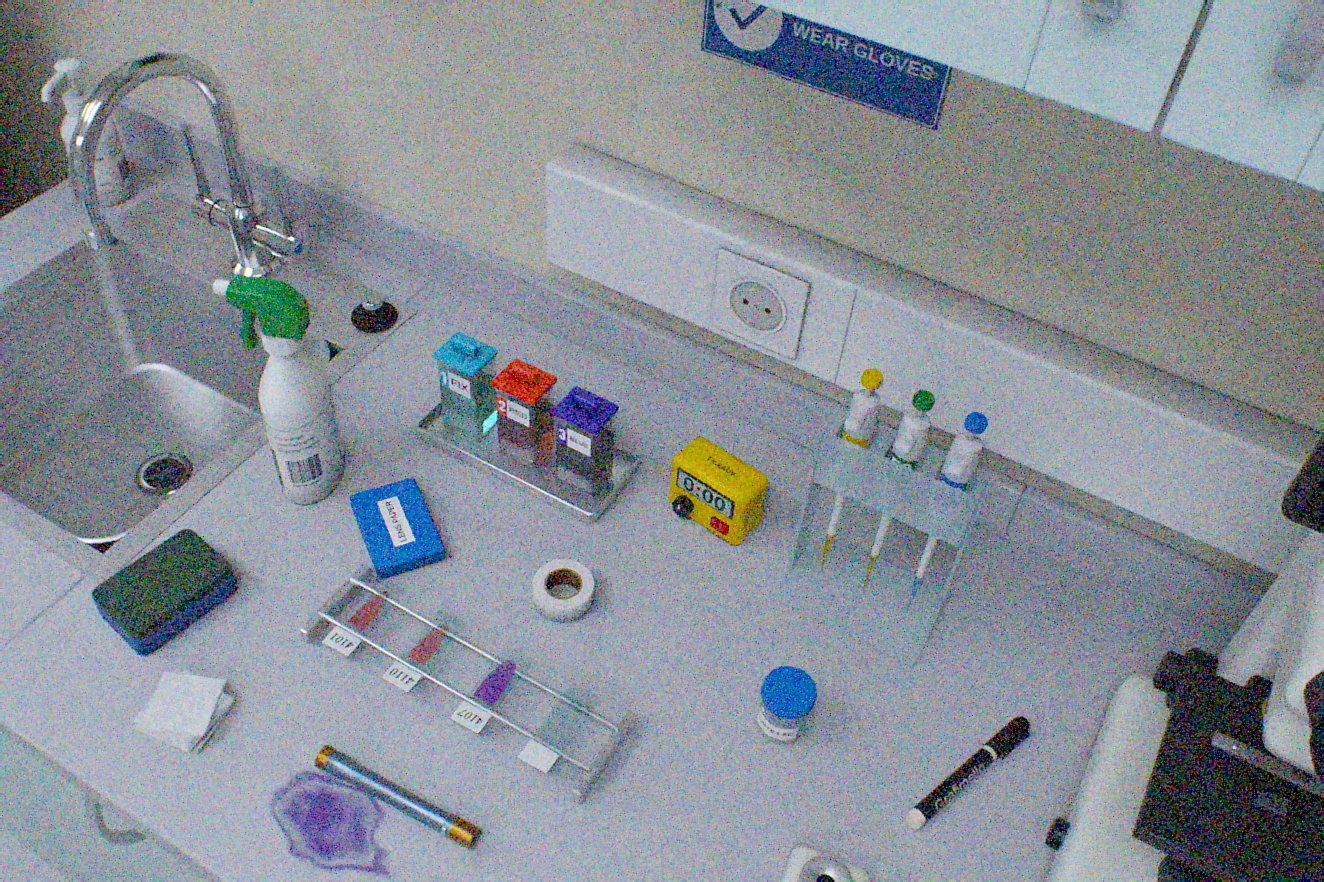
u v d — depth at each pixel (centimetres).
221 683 89.5
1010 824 87.5
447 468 108.4
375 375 116.2
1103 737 87.8
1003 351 90.2
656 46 95.1
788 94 91.5
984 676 96.4
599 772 87.3
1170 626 101.0
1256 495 86.4
